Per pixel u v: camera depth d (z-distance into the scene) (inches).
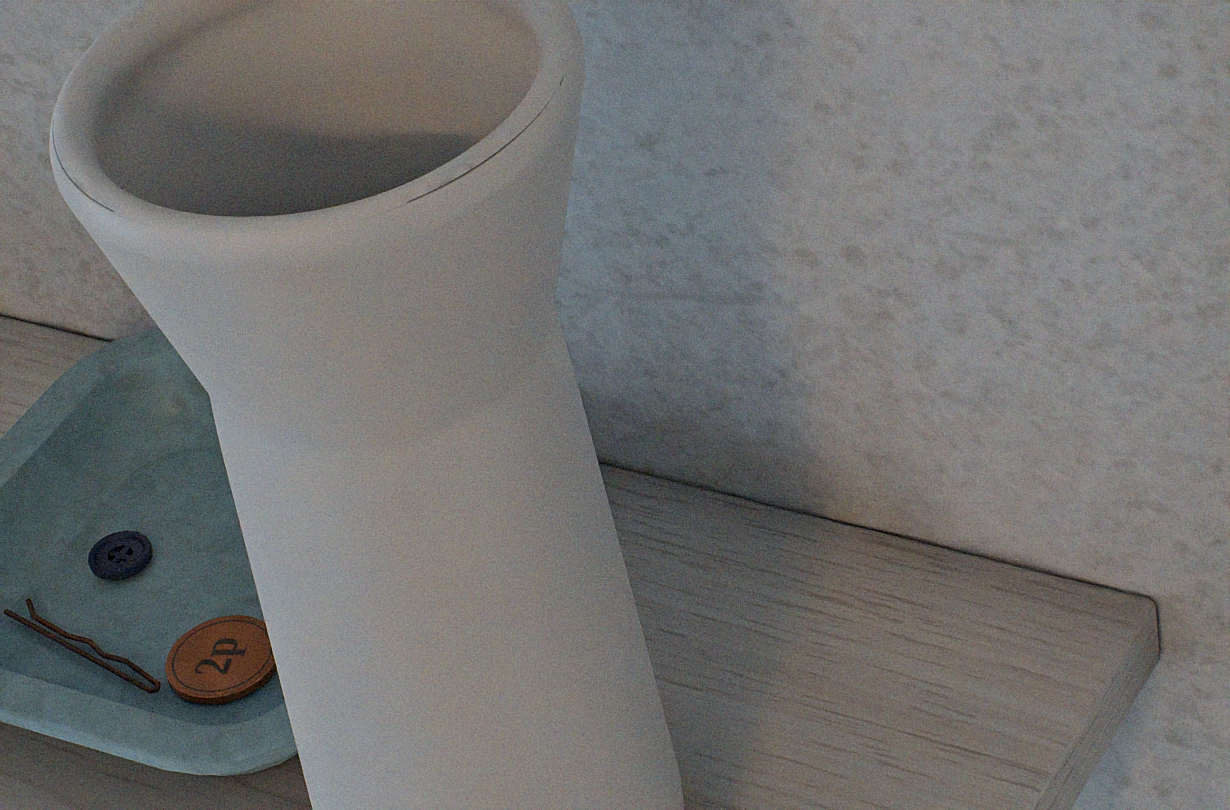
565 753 24.59
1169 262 26.27
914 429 28.88
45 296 34.06
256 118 23.88
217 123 23.73
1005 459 28.55
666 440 30.61
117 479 31.93
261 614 30.15
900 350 28.36
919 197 27.17
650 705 25.47
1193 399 27.04
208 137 23.70
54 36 31.42
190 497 31.58
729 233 28.52
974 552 29.46
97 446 31.99
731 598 29.46
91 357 32.23
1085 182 26.19
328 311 21.41
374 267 21.15
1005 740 27.62
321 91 23.95
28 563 31.14
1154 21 24.89
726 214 28.40
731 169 28.04
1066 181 26.28
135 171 23.12
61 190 21.95
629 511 30.56
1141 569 28.55
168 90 23.44
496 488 23.12
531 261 22.17
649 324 29.75
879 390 28.79
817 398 29.25
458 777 24.40
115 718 28.32
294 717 25.04
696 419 30.22
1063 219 26.54
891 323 28.22
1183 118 25.32
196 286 21.40
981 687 28.12
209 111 23.68
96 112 22.57
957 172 26.79
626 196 28.88
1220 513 27.68
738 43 27.12
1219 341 26.52
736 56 27.22
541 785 24.62
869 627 28.89
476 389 22.57
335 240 20.93
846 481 29.73
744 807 27.53
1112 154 25.88
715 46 27.26
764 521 30.15
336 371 21.93
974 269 27.36
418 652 23.69
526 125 21.39
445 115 23.84
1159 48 25.02
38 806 28.93
